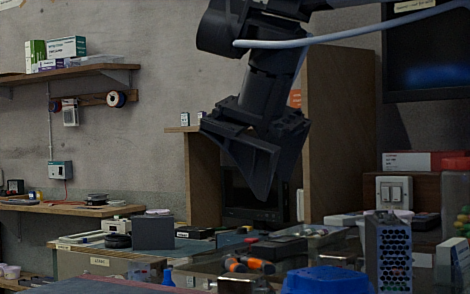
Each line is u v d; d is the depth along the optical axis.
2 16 3.291
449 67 1.692
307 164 1.750
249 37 0.834
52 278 3.059
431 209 1.667
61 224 3.086
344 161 1.883
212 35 0.834
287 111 0.854
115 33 2.767
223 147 0.846
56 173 3.014
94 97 2.773
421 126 1.942
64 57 2.832
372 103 2.003
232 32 0.814
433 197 1.662
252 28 0.831
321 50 1.785
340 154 1.866
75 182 3.000
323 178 1.800
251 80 0.827
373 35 2.022
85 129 2.931
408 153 1.759
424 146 1.940
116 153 2.809
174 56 2.559
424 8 1.725
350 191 1.910
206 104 2.470
